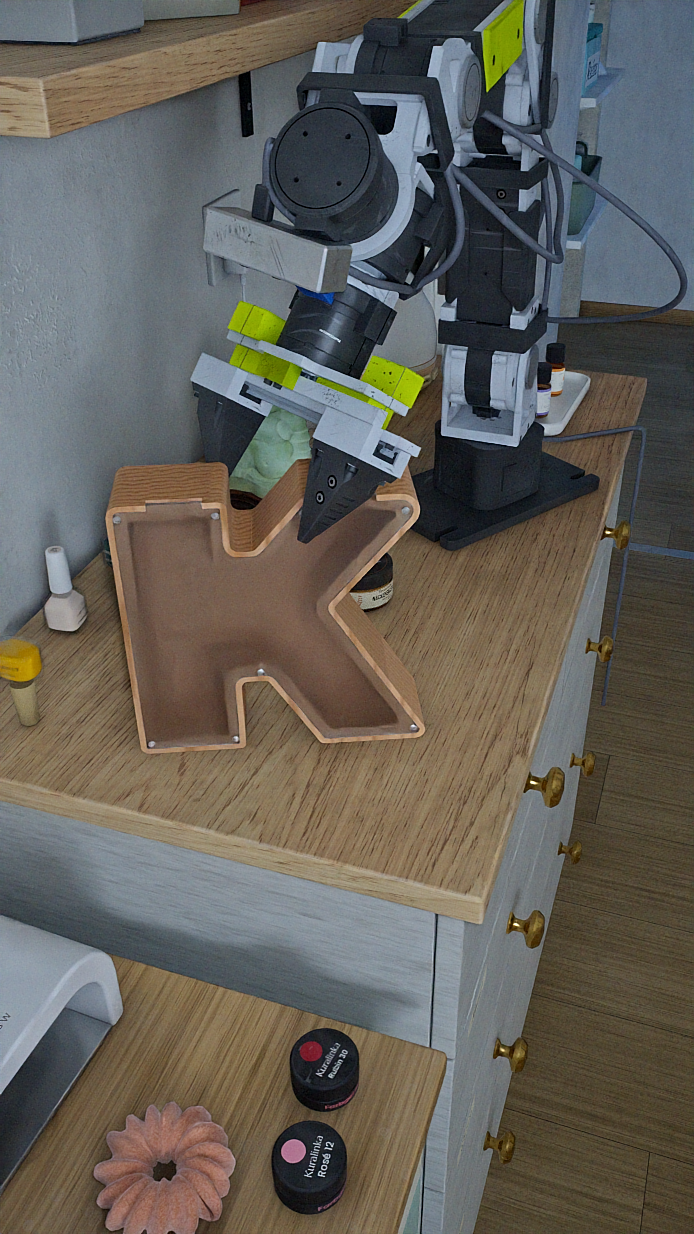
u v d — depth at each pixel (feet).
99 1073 2.224
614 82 8.358
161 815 2.381
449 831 2.332
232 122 3.824
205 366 2.377
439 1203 2.891
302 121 1.897
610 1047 5.060
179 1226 1.908
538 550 3.318
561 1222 4.399
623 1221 4.400
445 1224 3.023
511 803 2.402
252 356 2.324
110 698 2.729
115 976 2.264
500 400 3.240
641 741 6.871
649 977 5.383
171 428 3.790
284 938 2.484
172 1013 2.341
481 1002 2.894
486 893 2.193
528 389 3.279
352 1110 2.151
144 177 3.330
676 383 11.821
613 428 4.062
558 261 2.379
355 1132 2.113
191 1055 2.256
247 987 2.637
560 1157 4.624
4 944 2.145
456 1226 3.374
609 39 12.032
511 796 2.420
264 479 3.353
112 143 3.131
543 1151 4.647
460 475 3.471
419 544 3.356
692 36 11.759
